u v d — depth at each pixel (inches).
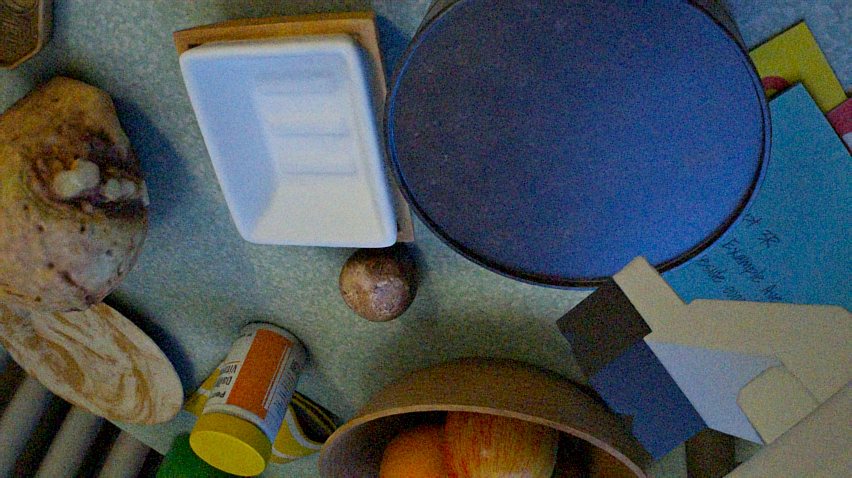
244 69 13.25
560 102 7.98
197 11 13.59
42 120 13.56
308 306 19.14
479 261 9.77
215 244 18.18
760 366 2.66
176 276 19.40
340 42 11.46
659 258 9.25
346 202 14.71
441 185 9.12
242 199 14.36
